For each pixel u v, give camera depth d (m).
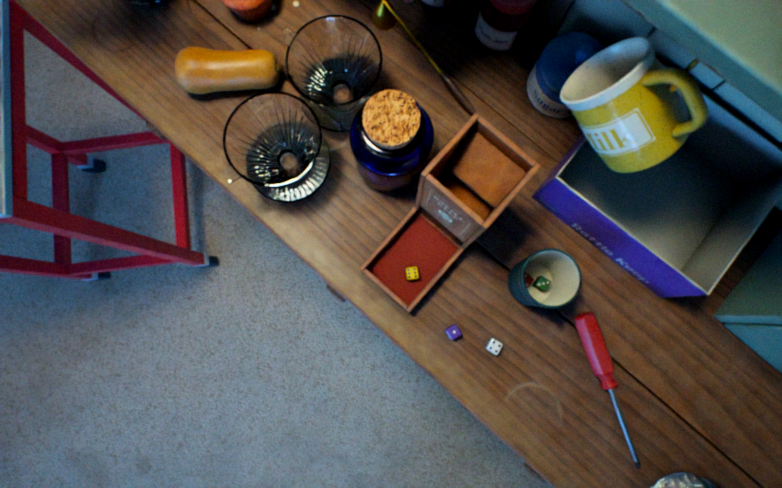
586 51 0.547
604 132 0.419
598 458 0.584
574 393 0.594
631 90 0.389
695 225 0.617
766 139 0.538
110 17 0.668
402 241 0.615
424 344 0.604
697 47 0.316
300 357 1.467
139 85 0.655
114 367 1.469
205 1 0.670
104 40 0.664
